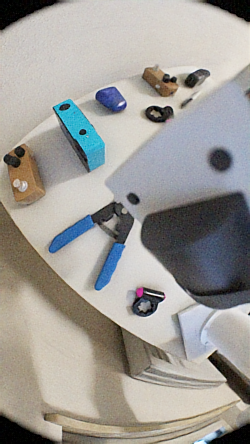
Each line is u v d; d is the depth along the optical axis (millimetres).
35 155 195
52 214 201
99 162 194
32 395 56
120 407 119
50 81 142
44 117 216
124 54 166
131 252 220
